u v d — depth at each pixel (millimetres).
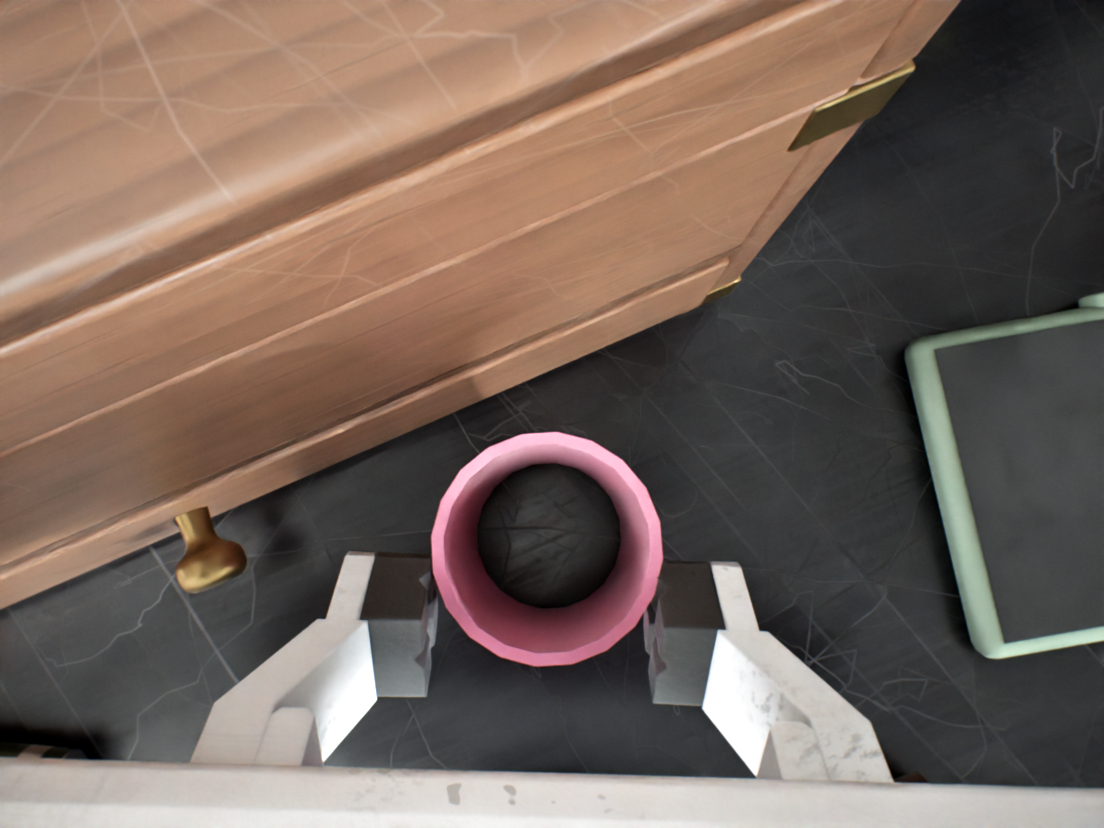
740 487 196
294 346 101
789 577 193
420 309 108
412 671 132
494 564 195
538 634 154
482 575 185
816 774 104
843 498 195
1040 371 188
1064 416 186
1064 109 205
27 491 113
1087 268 200
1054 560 183
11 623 197
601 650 134
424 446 199
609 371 200
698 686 133
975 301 200
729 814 91
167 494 153
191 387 100
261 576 197
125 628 196
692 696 134
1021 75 206
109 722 193
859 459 196
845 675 190
